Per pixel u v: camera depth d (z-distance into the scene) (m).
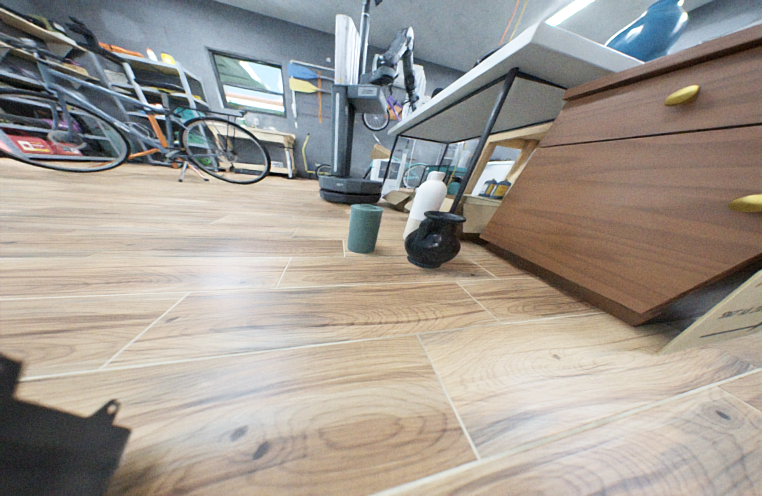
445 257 0.461
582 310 0.404
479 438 0.182
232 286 0.358
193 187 1.354
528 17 1.954
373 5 2.014
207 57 2.451
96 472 0.114
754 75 0.239
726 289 0.310
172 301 0.306
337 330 0.286
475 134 1.112
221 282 0.366
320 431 0.174
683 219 0.284
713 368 0.292
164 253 0.446
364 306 0.343
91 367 0.204
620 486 0.161
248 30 2.362
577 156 0.411
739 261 0.244
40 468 0.092
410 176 3.746
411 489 0.148
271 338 0.261
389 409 0.197
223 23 2.293
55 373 0.196
